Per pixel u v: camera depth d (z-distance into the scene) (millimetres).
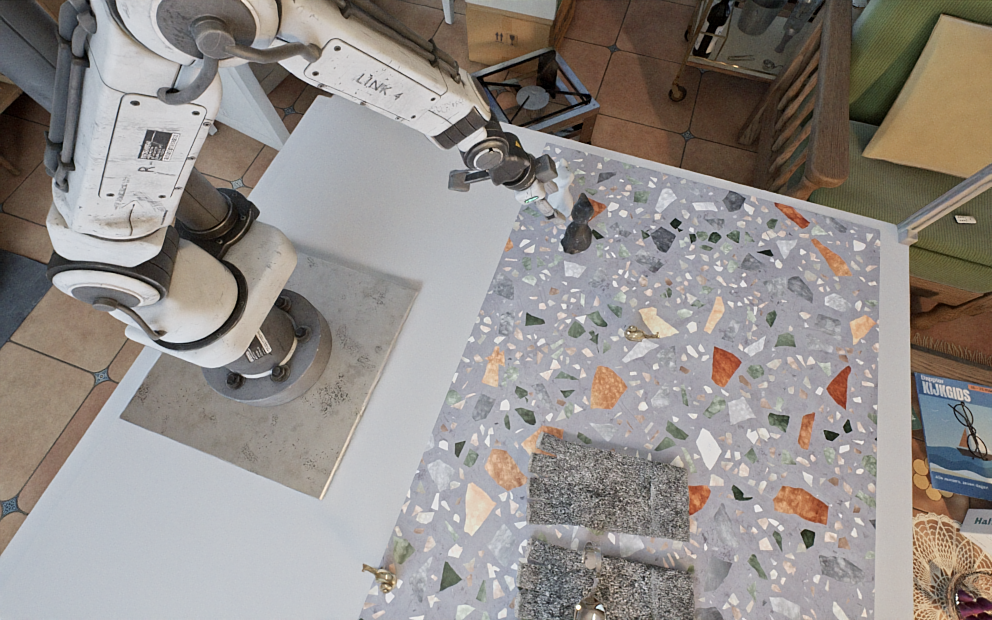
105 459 602
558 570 541
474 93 360
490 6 1857
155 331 422
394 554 554
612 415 619
